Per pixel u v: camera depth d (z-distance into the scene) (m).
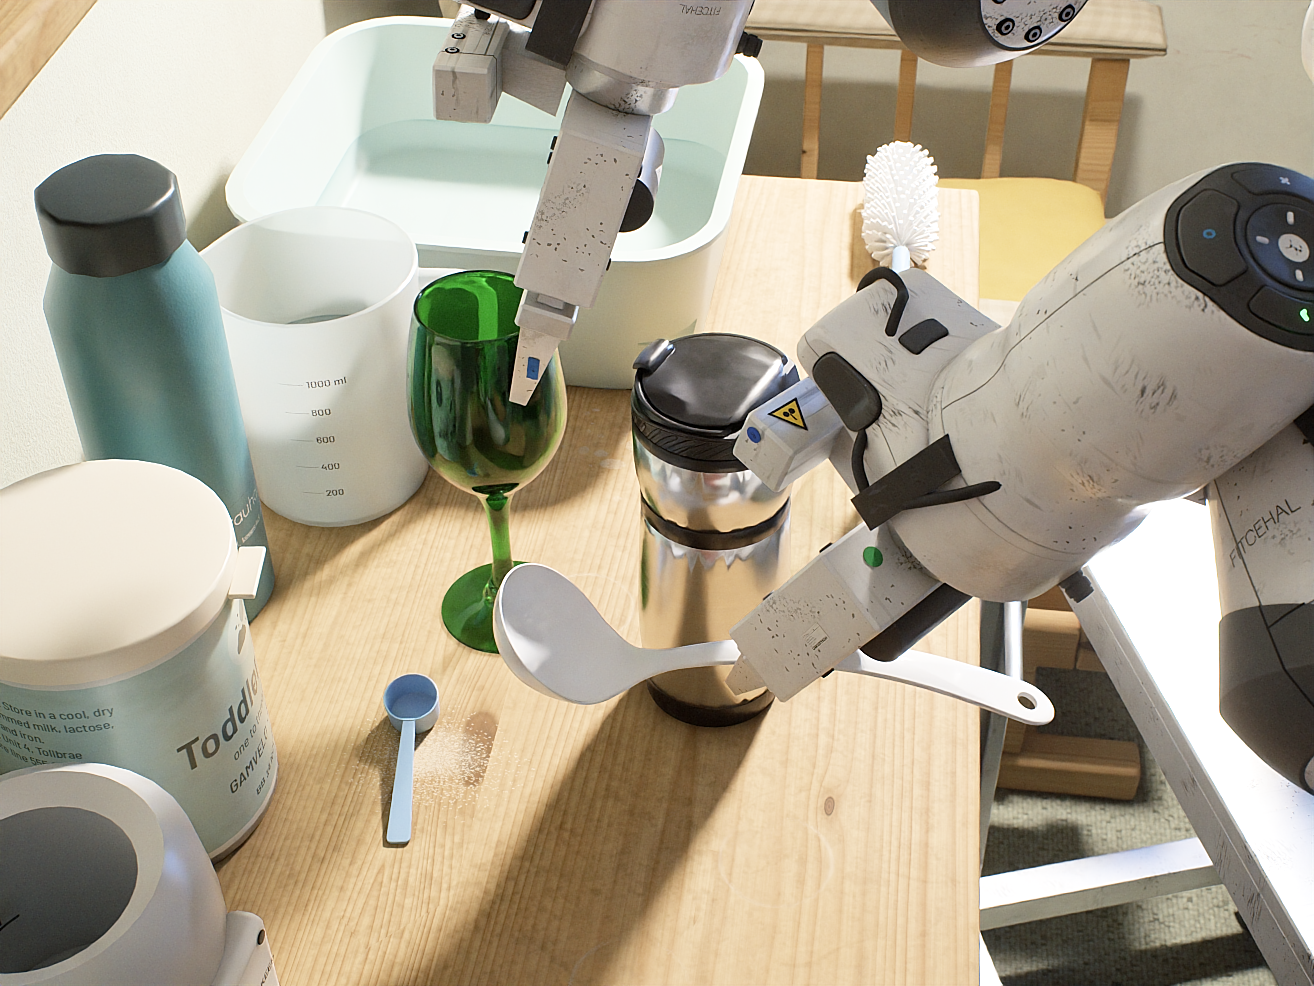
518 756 0.926
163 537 0.811
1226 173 0.554
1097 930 1.868
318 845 0.884
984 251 1.856
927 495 0.632
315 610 1.007
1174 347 0.540
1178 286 0.536
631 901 0.858
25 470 1.024
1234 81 2.196
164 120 1.183
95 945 0.690
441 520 1.063
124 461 0.853
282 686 0.964
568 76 0.787
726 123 1.280
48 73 1.013
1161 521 1.245
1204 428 0.556
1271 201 0.549
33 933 0.791
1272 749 0.581
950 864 0.873
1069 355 0.570
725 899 0.859
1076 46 2.027
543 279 0.799
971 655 0.978
